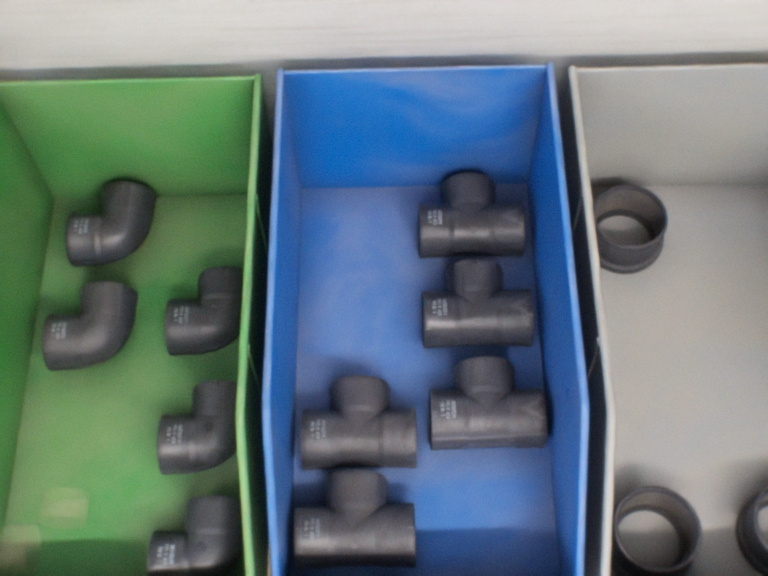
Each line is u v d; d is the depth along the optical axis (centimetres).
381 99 76.6
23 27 75.5
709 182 85.7
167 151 81.4
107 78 80.5
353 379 74.7
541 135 77.2
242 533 71.4
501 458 76.1
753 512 70.4
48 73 79.9
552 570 72.4
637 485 74.9
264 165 75.7
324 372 79.5
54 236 85.5
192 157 82.1
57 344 76.9
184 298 82.6
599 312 64.8
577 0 73.5
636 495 71.4
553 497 74.7
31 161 81.7
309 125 79.3
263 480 71.8
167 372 79.8
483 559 72.9
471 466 75.9
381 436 72.9
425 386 78.8
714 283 82.0
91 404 78.8
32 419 78.4
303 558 70.0
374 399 74.4
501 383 74.6
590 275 67.6
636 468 75.5
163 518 74.7
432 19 75.1
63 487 76.0
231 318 77.9
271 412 63.6
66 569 73.3
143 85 74.4
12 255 77.3
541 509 74.3
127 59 78.6
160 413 78.3
